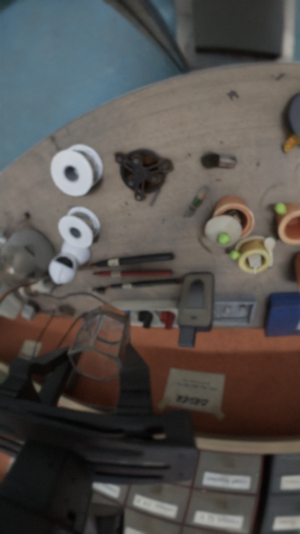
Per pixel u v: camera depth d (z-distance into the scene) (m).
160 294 0.477
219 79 0.140
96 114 0.193
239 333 0.538
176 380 0.498
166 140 0.211
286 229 0.243
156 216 0.307
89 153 0.233
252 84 0.134
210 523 0.145
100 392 0.527
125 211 0.311
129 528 0.156
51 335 0.754
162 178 0.248
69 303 0.649
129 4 0.094
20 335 0.813
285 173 0.203
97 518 0.059
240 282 0.383
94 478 0.072
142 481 0.070
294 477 0.160
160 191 0.271
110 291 0.518
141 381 0.101
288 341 0.467
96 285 0.510
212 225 0.238
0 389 0.088
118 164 0.248
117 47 0.524
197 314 0.307
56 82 0.667
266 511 0.135
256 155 0.198
